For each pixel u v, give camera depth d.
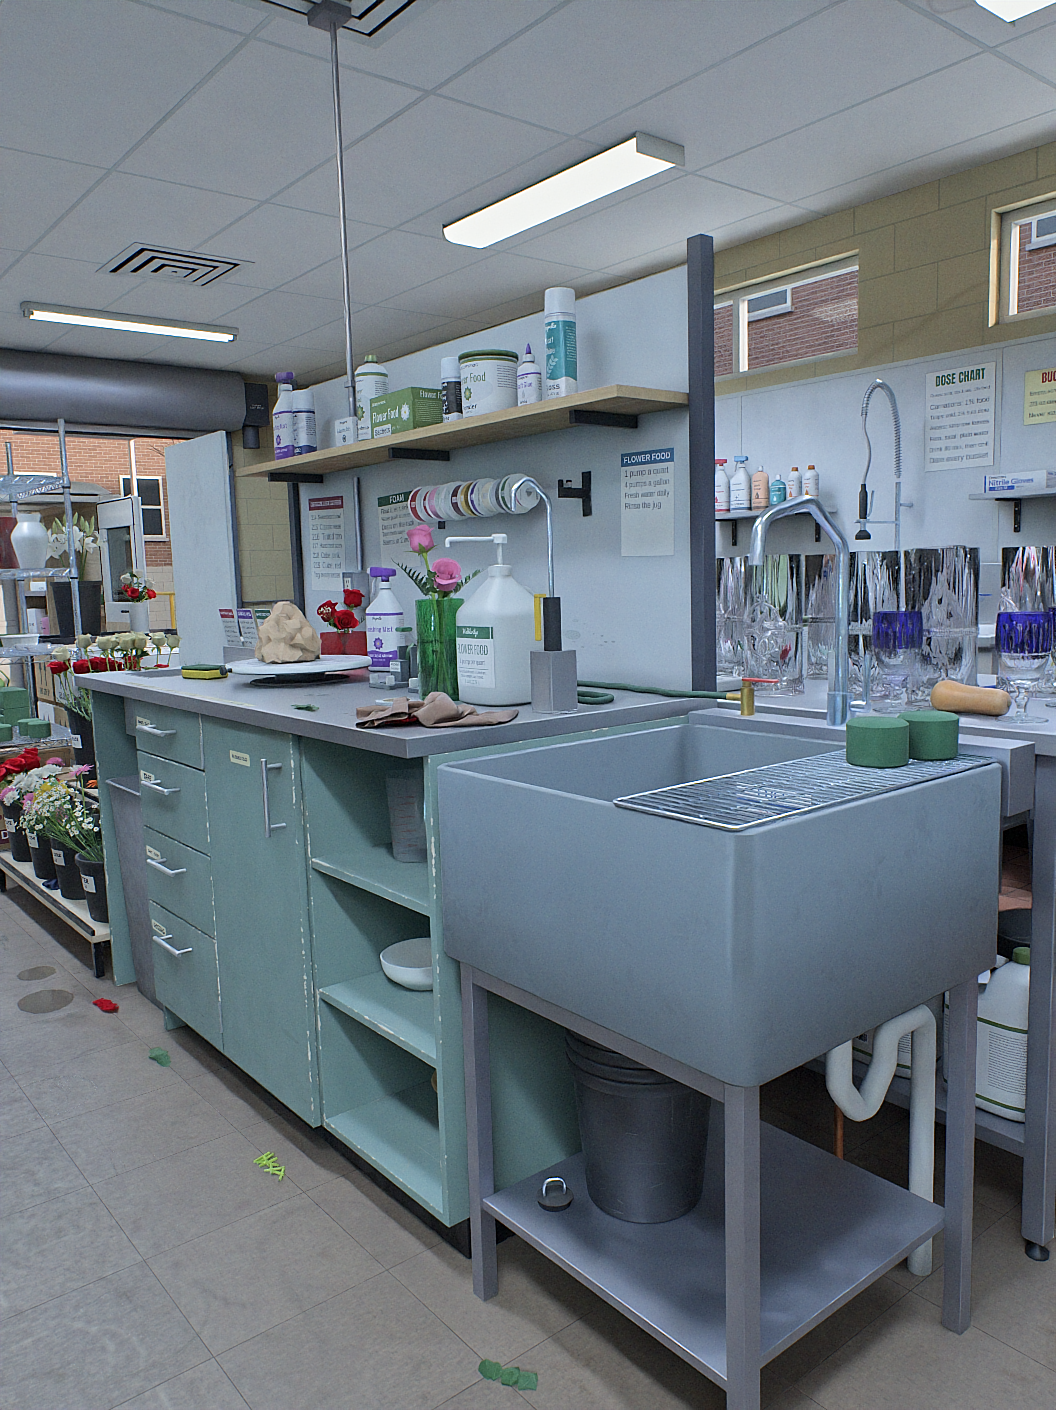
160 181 4.076
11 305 5.809
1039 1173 1.752
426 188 4.232
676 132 3.758
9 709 4.723
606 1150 1.610
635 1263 1.524
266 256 5.062
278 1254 1.850
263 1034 2.237
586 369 2.252
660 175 4.165
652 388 1.961
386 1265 1.812
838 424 4.767
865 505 4.302
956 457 4.349
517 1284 1.754
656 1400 1.501
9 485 4.509
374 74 3.258
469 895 1.578
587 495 2.284
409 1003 1.977
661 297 2.068
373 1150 1.975
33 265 5.097
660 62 3.234
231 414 7.768
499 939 1.530
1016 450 4.158
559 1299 1.715
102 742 3.021
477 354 2.297
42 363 6.926
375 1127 2.057
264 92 3.357
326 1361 1.594
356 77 3.274
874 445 4.638
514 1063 1.825
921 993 1.409
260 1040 2.252
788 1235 1.578
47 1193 2.056
